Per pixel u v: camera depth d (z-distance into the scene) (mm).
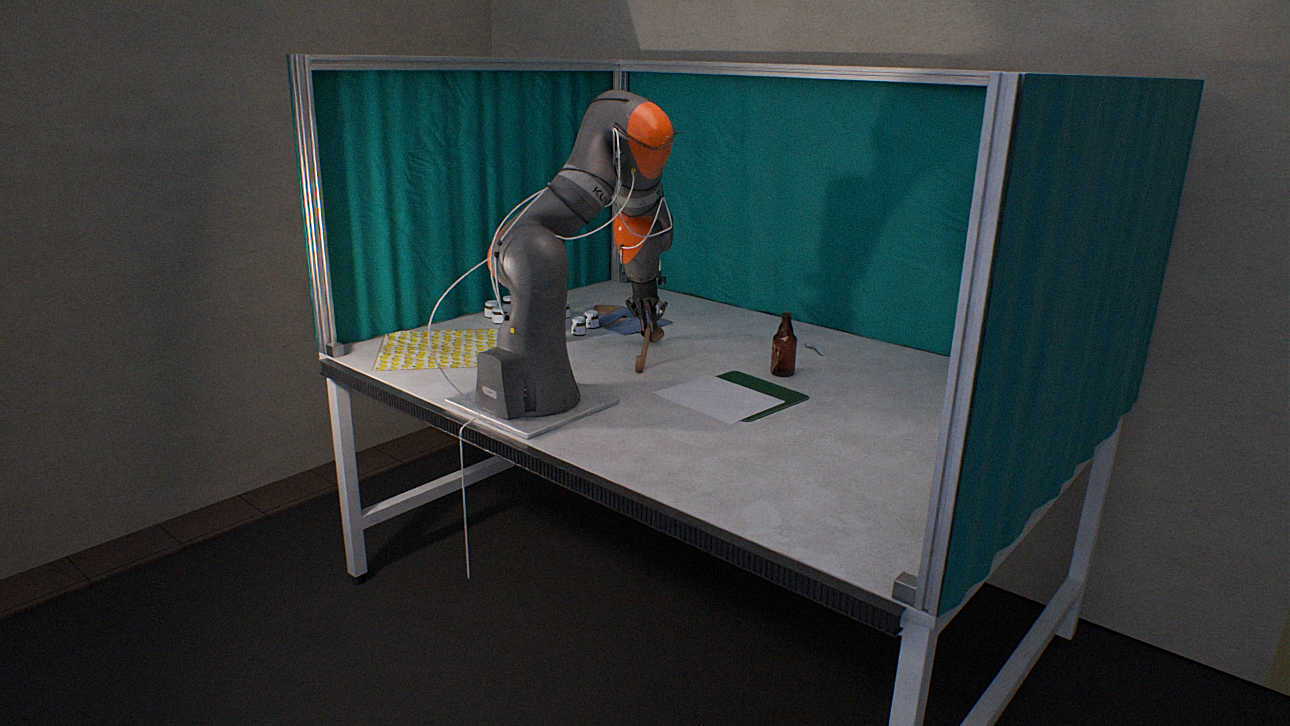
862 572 1510
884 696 2349
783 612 2705
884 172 2645
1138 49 2217
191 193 2921
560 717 2248
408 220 2682
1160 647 2541
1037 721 2263
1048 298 1428
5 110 2457
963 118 2453
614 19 3289
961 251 2551
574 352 2602
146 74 2727
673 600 2753
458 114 2742
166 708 2229
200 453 3153
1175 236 2266
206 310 3053
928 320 2672
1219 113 2137
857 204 2734
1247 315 2202
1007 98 1131
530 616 2656
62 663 2377
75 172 2635
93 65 2606
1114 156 1543
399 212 2658
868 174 2683
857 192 2724
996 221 1179
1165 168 1891
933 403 2276
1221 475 2329
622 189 2224
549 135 3042
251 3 2928
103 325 2799
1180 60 2163
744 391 2316
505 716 2246
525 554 2988
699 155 3095
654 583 2841
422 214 2724
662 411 2183
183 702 2253
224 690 2302
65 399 2759
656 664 2457
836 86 2687
